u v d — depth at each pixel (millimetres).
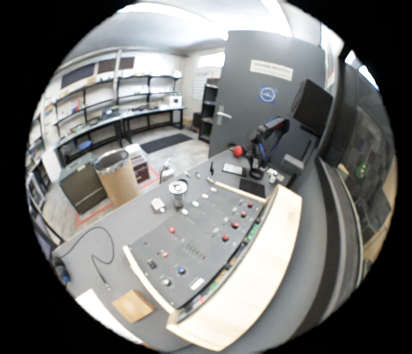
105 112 1630
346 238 84
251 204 439
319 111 368
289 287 124
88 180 883
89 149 1977
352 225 103
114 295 119
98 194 1064
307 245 190
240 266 175
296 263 179
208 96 2515
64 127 980
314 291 55
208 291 162
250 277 154
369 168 710
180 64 2764
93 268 157
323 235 151
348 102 177
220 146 1265
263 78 696
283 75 586
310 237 201
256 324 70
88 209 929
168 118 3786
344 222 116
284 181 777
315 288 60
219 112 1068
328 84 321
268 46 480
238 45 598
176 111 3883
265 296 115
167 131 3472
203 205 477
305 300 53
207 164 811
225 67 797
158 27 745
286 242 216
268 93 746
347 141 262
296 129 757
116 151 1000
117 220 372
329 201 186
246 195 511
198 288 191
